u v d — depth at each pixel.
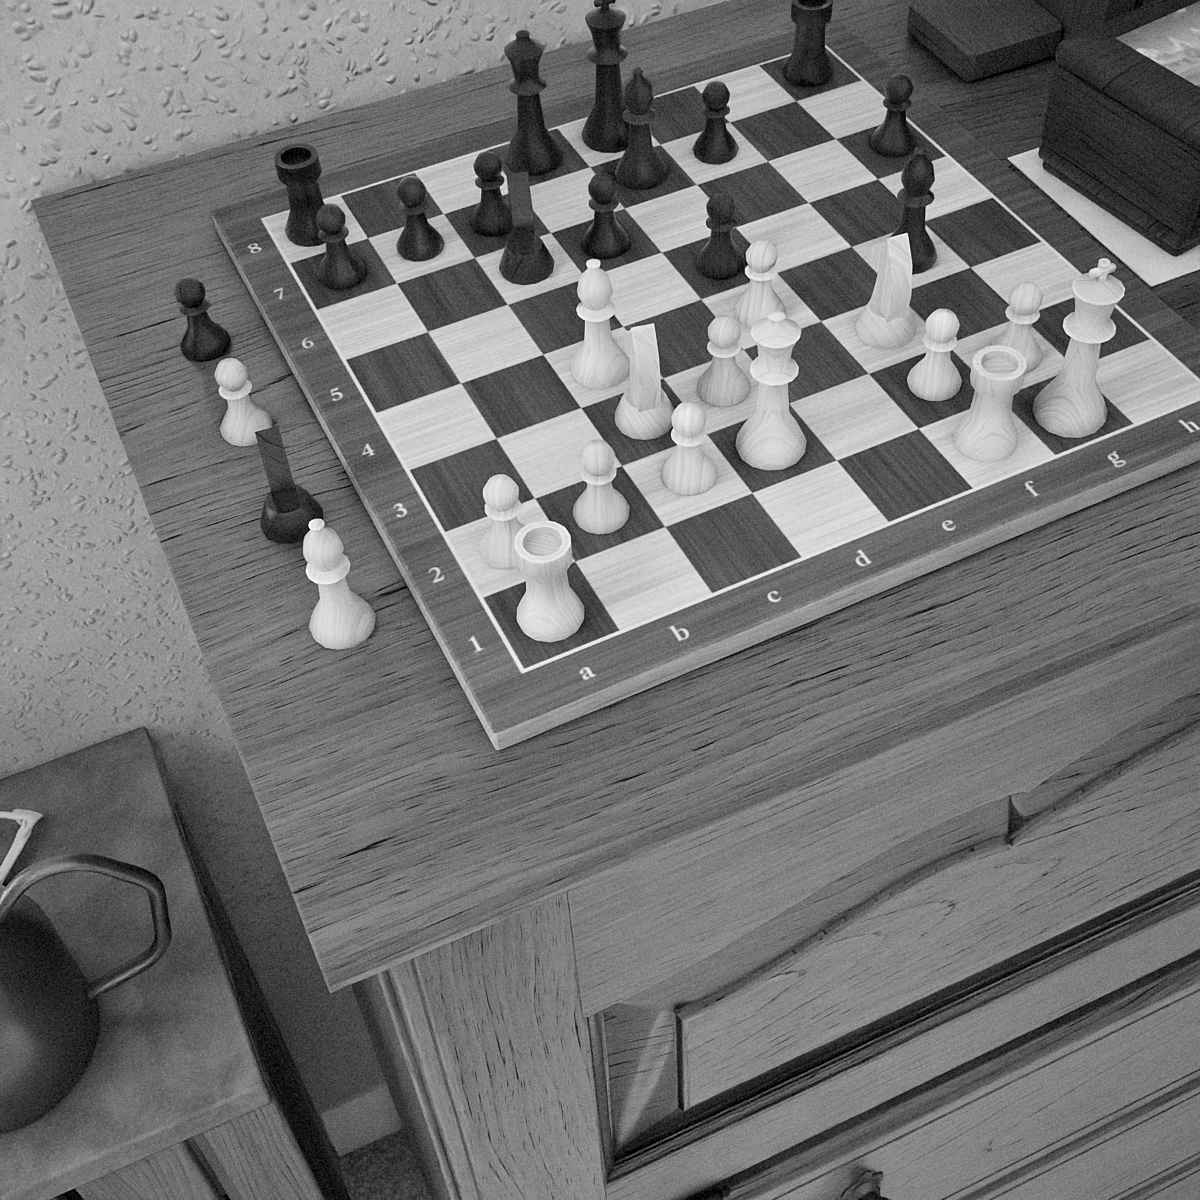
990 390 0.591
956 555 0.595
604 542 0.597
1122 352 0.652
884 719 0.554
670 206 0.732
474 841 0.529
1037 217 0.713
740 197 0.734
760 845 0.599
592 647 0.565
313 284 0.707
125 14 0.752
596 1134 0.724
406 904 0.515
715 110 0.736
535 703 0.550
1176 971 0.948
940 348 0.624
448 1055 0.609
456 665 0.564
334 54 0.811
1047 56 0.814
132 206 0.773
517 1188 0.728
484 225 0.721
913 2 0.825
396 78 0.836
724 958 0.672
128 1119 0.909
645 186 0.739
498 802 0.538
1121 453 0.615
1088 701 0.632
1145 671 0.635
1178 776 0.727
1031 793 0.688
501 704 0.550
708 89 0.730
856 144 0.757
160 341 0.705
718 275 0.694
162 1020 0.948
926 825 0.648
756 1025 0.718
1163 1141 1.198
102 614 1.008
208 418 0.671
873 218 0.719
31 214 0.802
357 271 0.703
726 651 0.571
